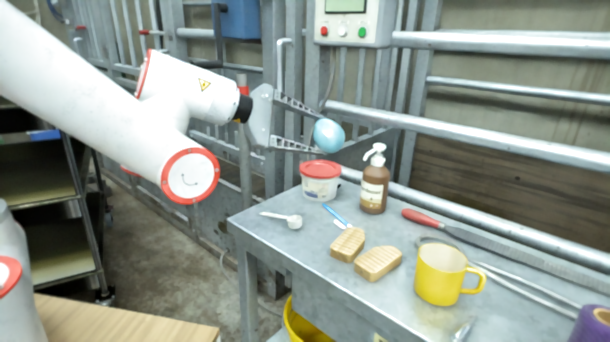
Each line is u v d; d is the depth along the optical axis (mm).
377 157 897
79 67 352
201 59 3036
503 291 676
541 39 718
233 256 1886
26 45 314
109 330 575
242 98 578
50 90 333
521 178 1591
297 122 1270
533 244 834
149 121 409
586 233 1485
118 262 1929
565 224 1527
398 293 665
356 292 665
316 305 774
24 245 518
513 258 759
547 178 1523
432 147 1834
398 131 1942
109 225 2222
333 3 881
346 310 709
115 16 2018
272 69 1248
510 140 807
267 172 1437
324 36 933
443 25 1760
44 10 3537
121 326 583
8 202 1479
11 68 311
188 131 1818
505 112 1682
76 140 1995
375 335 671
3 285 368
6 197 1520
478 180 1723
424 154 1876
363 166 1780
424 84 1754
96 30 2237
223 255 1875
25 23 319
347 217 920
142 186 2513
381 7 806
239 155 1435
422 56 1717
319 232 852
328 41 929
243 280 963
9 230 479
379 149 883
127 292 1719
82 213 1362
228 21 1209
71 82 343
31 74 321
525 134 1652
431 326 594
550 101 1552
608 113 1434
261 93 615
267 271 1651
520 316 619
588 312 501
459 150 1744
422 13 1812
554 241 808
